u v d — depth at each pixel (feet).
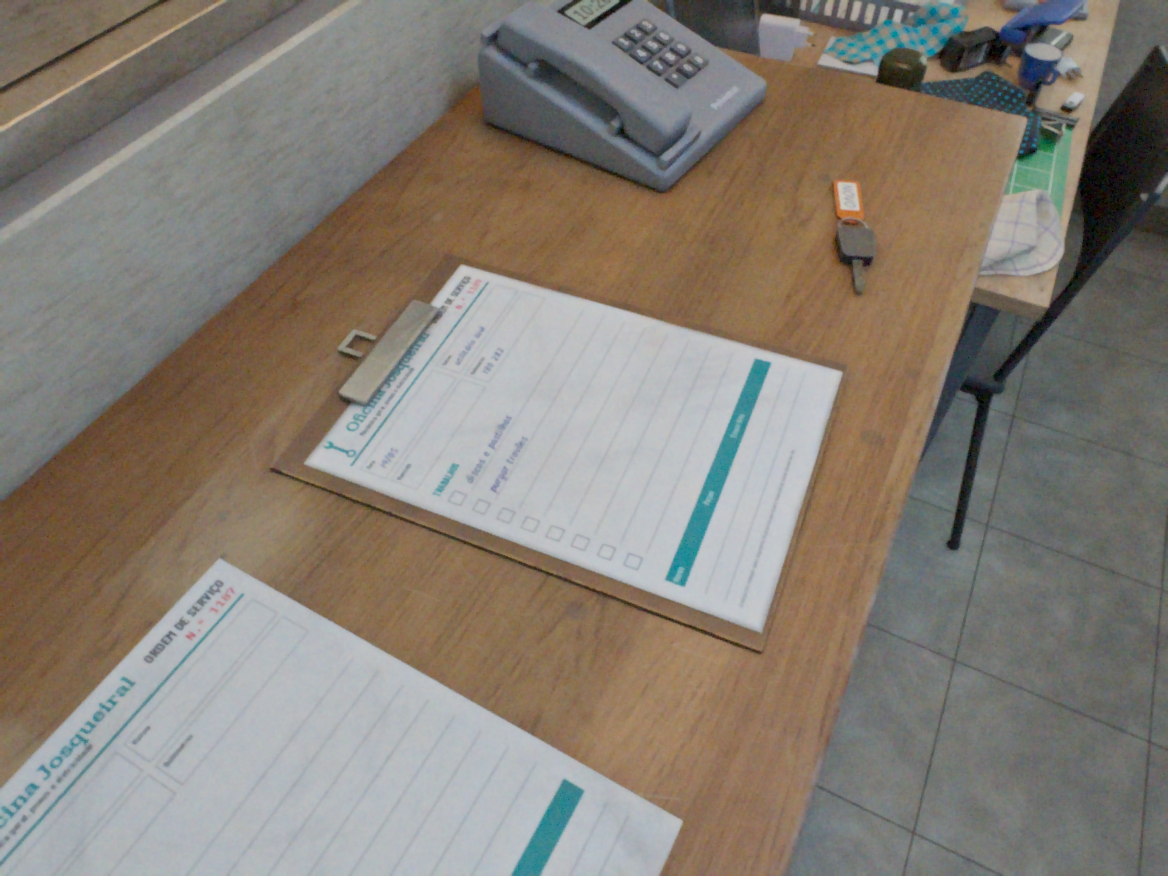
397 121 2.393
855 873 4.233
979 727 4.697
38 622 1.487
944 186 2.301
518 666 1.430
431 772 1.317
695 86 2.448
